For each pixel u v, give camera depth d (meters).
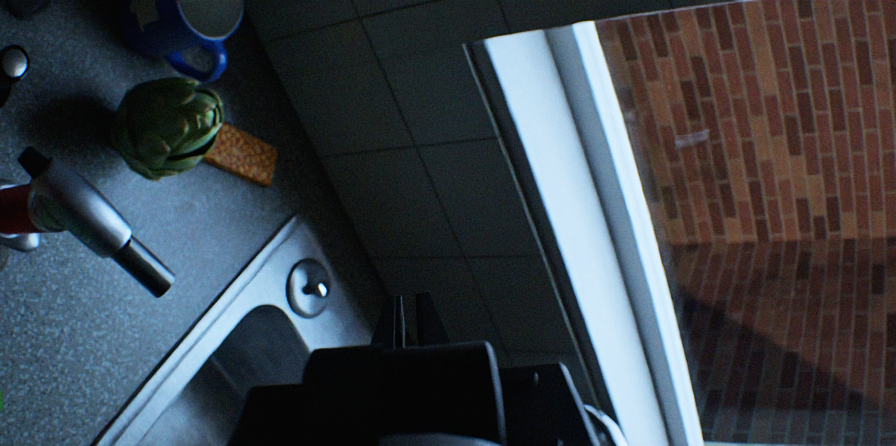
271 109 0.820
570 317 0.879
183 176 0.715
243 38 0.785
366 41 0.747
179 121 0.569
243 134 0.765
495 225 0.828
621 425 0.968
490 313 0.921
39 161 0.451
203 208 0.735
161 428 0.865
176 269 0.703
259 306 0.814
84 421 0.602
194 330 0.713
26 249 0.562
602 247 0.923
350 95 0.800
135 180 0.666
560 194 0.824
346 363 0.140
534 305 0.880
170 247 0.698
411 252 0.913
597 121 0.857
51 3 0.586
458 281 0.910
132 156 0.591
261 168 0.785
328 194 0.895
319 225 0.880
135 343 0.657
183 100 0.572
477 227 0.841
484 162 0.780
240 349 0.906
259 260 0.792
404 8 0.705
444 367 0.140
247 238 0.784
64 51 0.600
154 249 0.682
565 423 0.144
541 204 0.793
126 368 0.647
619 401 0.961
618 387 0.958
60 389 0.585
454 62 0.720
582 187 0.877
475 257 0.872
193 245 0.723
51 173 0.452
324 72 0.795
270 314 0.833
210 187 0.744
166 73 0.698
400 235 0.903
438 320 0.238
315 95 0.821
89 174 0.623
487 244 0.851
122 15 0.640
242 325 0.871
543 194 0.789
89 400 0.609
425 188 0.838
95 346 0.620
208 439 0.926
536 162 0.778
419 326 0.236
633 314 1.013
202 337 0.723
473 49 0.712
